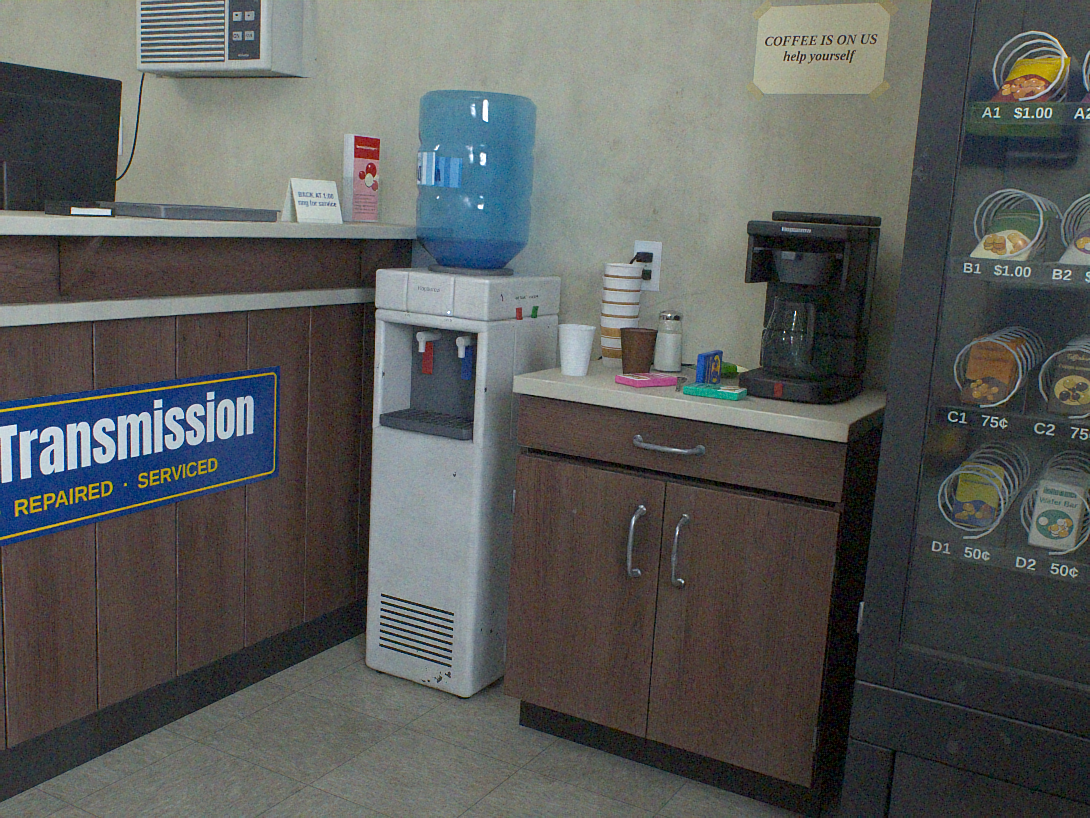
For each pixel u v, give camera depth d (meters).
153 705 2.350
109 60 3.400
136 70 3.348
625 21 2.556
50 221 1.845
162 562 2.319
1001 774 1.654
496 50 2.732
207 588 2.442
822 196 2.385
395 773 2.247
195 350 2.317
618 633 2.242
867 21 2.293
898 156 2.298
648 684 2.223
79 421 2.088
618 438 2.186
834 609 2.044
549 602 2.314
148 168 3.375
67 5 3.460
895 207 2.314
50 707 2.125
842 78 2.332
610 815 2.138
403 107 2.889
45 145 2.222
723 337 2.536
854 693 1.751
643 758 2.343
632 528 2.149
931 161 1.594
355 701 2.558
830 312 2.225
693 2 2.472
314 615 2.775
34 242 1.967
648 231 2.594
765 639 2.087
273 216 2.373
